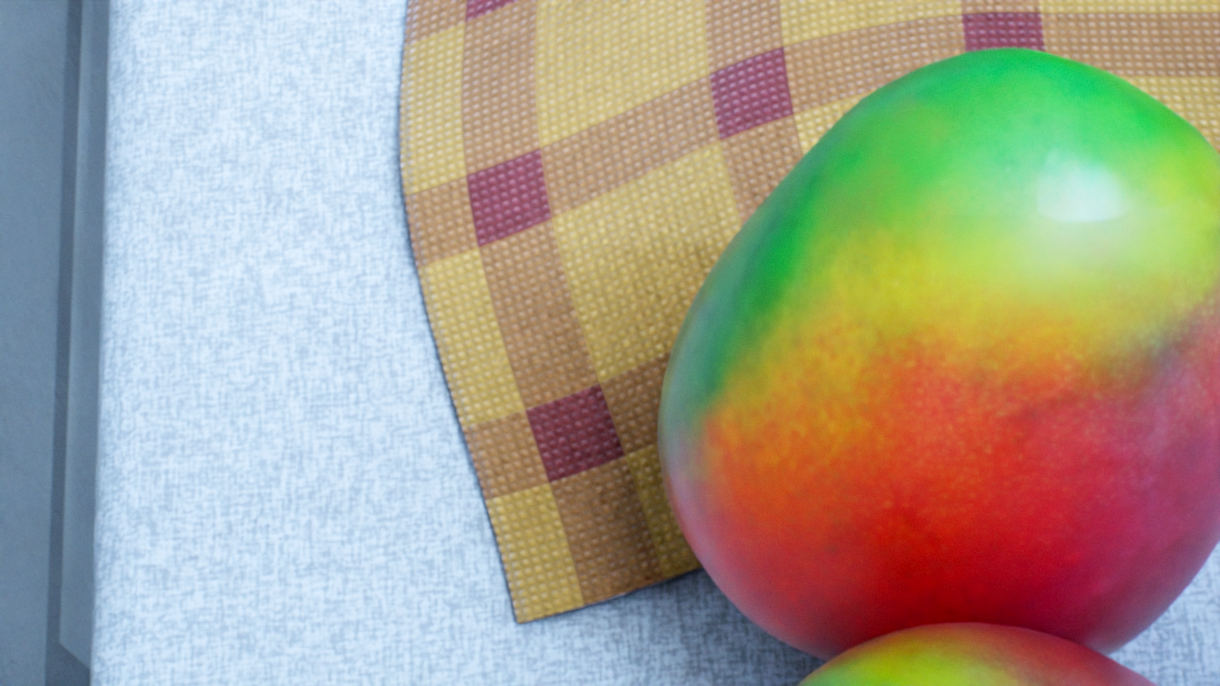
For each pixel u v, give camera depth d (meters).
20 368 0.573
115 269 0.387
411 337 0.374
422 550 0.360
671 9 0.391
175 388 0.375
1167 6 0.381
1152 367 0.281
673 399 0.311
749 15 0.388
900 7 0.385
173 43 0.400
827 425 0.288
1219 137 0.371
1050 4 0.383
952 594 0.294
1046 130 0.278
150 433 0.372
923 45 0.382
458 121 0.385
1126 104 0.283
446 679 0.351
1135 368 0.280
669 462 0.313
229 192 0.387
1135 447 0.284
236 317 0.378
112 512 0.370
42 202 0.602
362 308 0.376
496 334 0.370
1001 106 0.280
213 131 0.392
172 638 0.358
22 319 0.578
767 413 0.293
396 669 0.353
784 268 0.291
